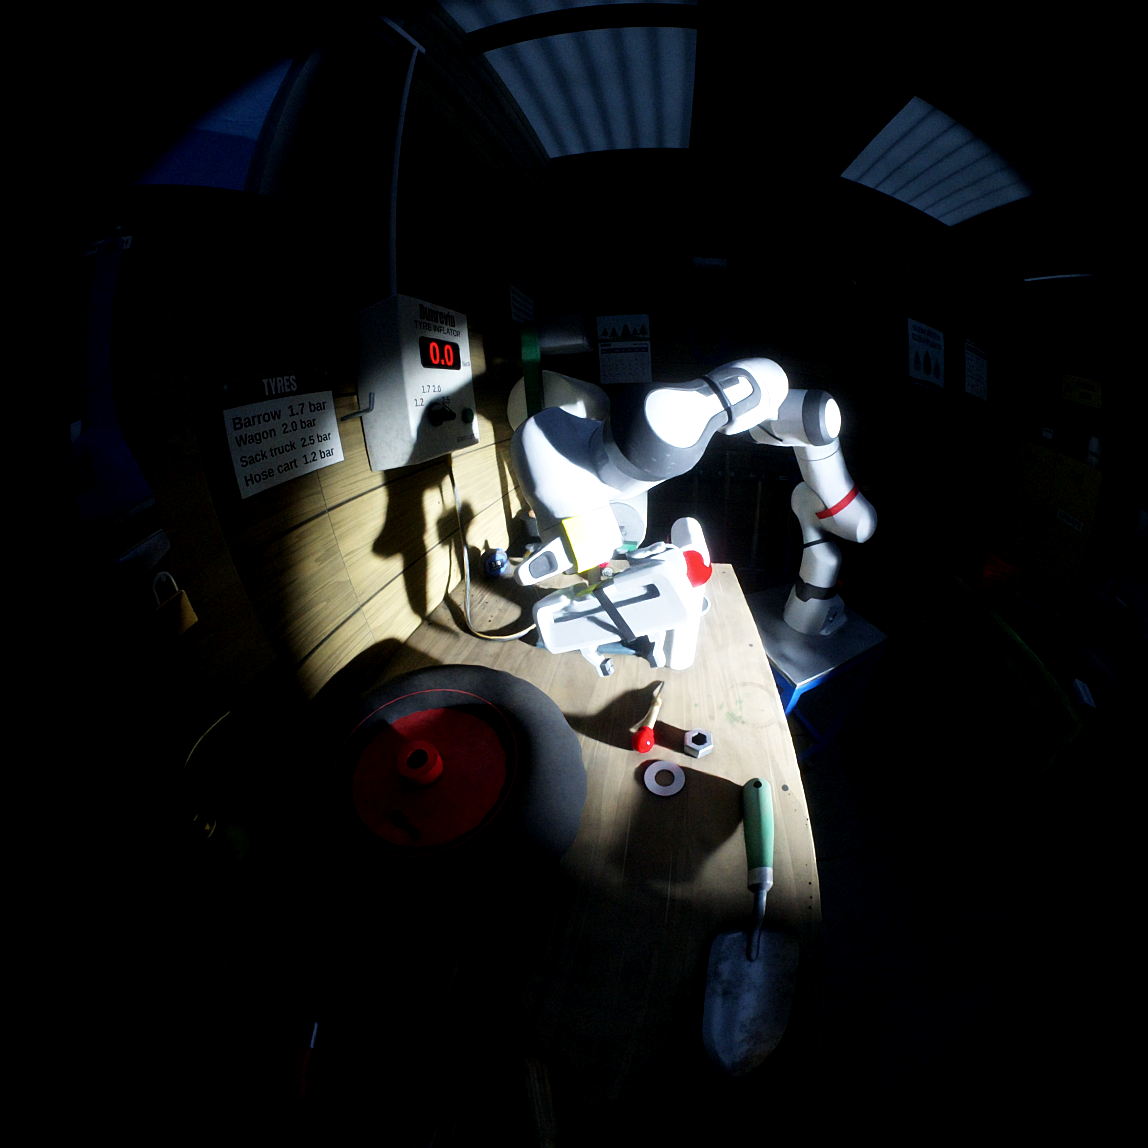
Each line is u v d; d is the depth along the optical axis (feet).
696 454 1.004
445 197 1.472
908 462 5.015
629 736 1.355
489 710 1.243
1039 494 2.592
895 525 5.552
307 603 1.292
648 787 1.125
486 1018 0.410
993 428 3.635
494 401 3.040
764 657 1.679
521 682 1.349
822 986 0.346
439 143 1.046
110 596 0.354
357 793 0.929
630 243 4.330
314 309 0.979
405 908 0.569
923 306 3.123
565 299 5.128
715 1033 0.311
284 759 1.065
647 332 5.235
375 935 0.593
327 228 0.789
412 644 1.994
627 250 4.423
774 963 0.463
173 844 0.342
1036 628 1.433
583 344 2.393
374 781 0.995
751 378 1.180
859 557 6.374
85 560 0.253
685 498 6.736
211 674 0.744
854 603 6.129
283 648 1.147
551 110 1.841
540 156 2.762
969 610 2.254
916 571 5.738
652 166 3.139
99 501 0.244
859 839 2.536
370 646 1.724
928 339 3.474
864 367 4.424
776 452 5.836
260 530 1.016
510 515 3.667
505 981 0.530
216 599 0.787
